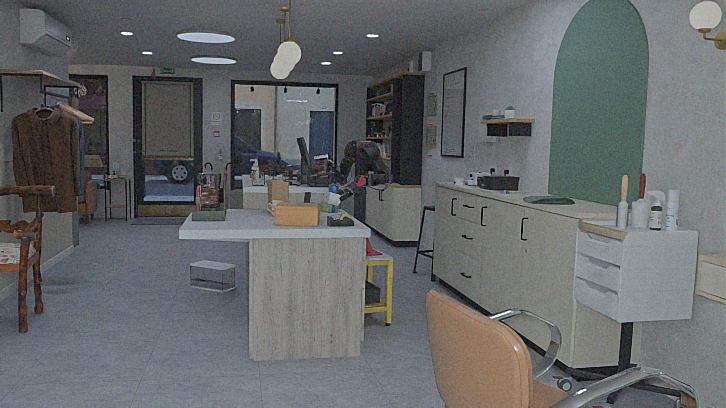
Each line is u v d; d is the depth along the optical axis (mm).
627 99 3210
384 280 5299
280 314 3286
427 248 6699
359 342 3393
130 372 3072
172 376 3038
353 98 9467
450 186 4771
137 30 5866
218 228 3198
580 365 3062
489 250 4049
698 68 2723
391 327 3947
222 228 3202
